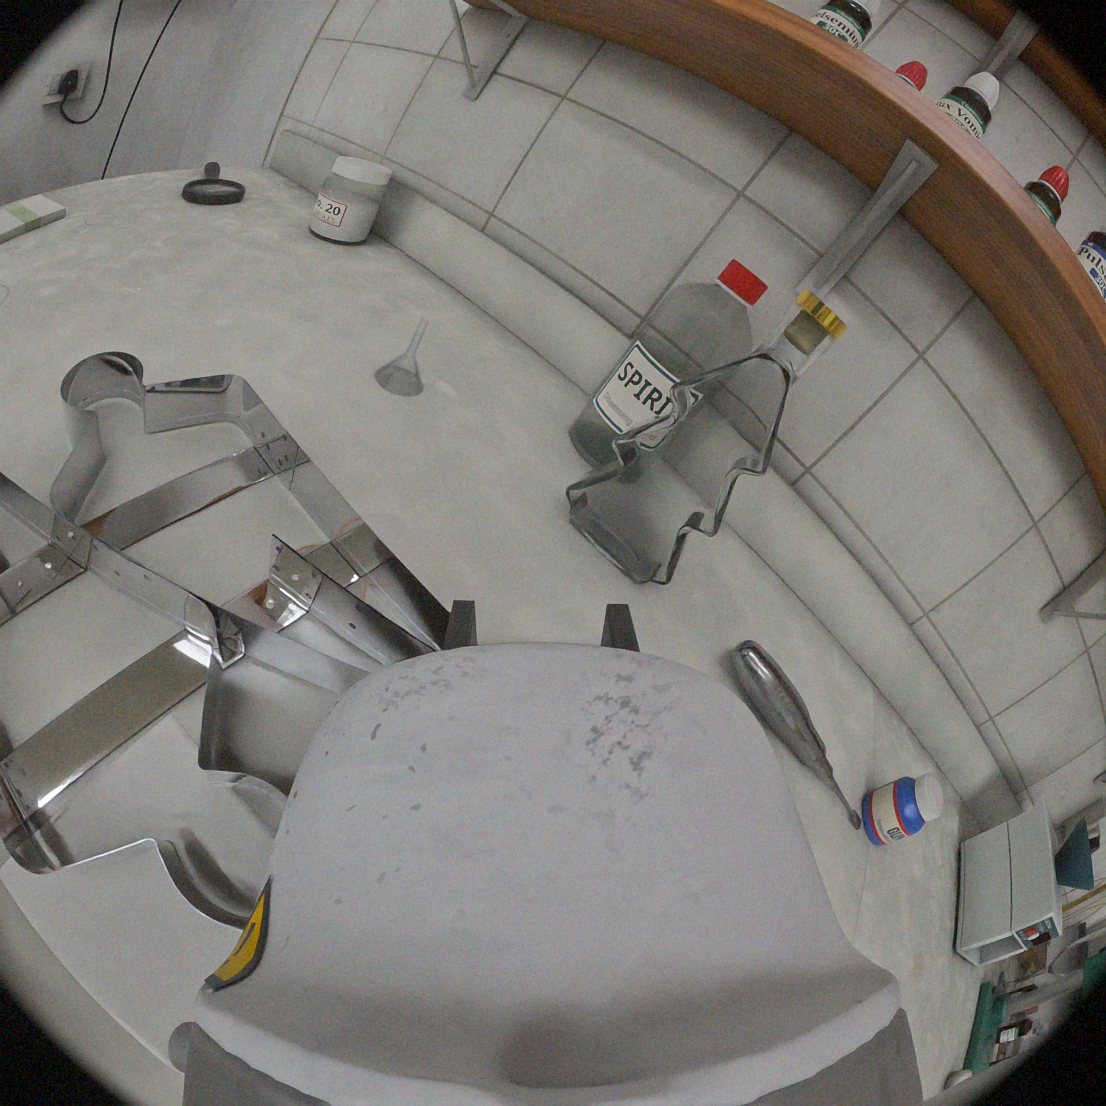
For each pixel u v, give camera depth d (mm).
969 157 101
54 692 92
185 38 326
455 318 405
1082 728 262
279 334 268
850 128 169
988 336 236
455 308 420
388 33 320
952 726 364
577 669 56
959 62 112
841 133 185
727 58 181
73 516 125
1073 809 277
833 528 382
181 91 455
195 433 190
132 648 123
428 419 292
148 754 106
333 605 165
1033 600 283
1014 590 295
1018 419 245
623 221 353
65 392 129
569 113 317
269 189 427
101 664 111
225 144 523
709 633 305
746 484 396
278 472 200
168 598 126
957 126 94
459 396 326
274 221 372
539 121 333
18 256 149
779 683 263
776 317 332
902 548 352
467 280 438
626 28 209
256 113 461
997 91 77
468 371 355
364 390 278
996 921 184
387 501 234
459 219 410
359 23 319
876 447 332
